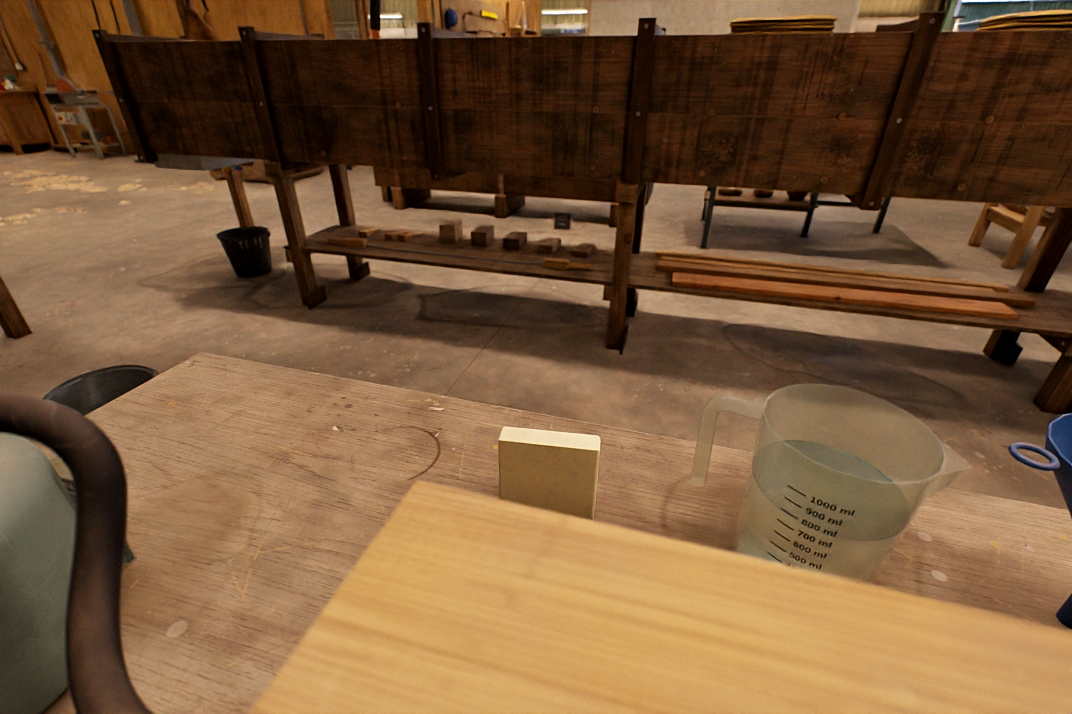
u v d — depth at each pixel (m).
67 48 7.348
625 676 0.150
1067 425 0.373
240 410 0.620
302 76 2.256
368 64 2.145
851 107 1.737
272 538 0.451
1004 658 0.155
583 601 0.171
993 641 0.159
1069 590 0.409
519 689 0.146
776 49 1.721
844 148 1.797
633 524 0.467
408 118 2.207
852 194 1.858
